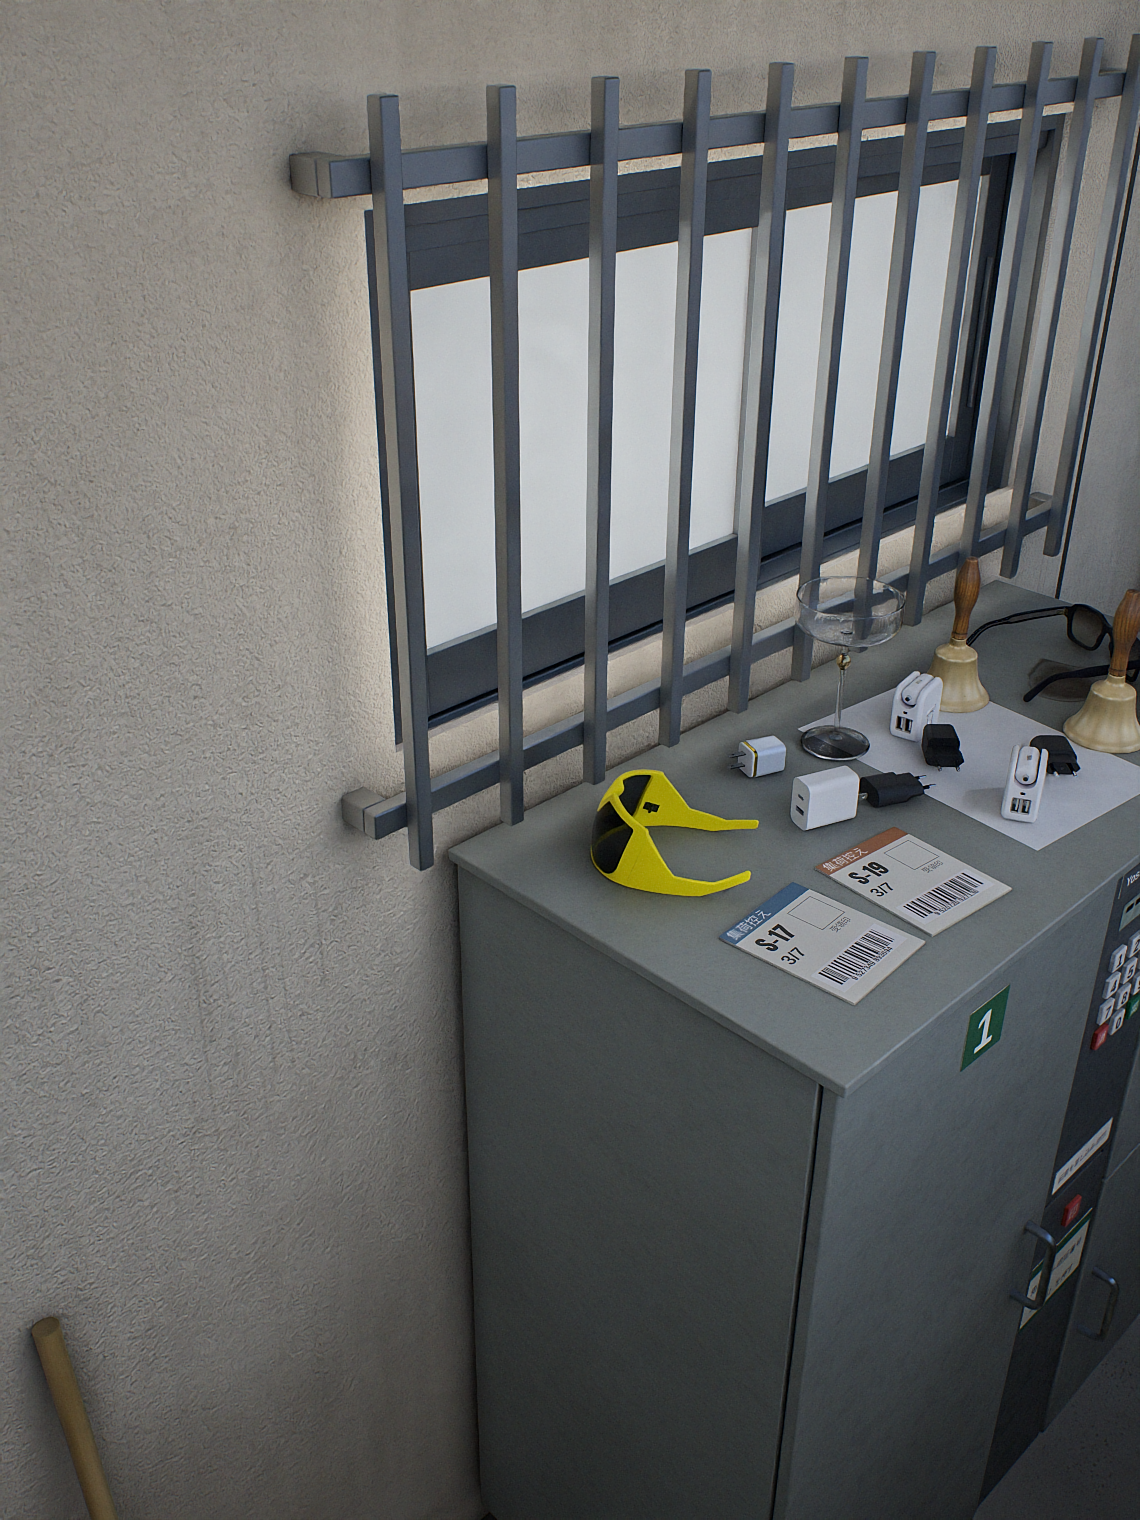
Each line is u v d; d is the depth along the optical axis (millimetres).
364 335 1090
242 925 1212
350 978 1327
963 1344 1514
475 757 1340
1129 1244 1866
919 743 1514
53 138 881
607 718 1382
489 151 1049
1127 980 1464
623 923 1236
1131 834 1364
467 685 1335
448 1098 1494
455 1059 1480
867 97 1400
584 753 1372
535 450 1304
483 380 1232
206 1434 1413
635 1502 1524
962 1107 1272
